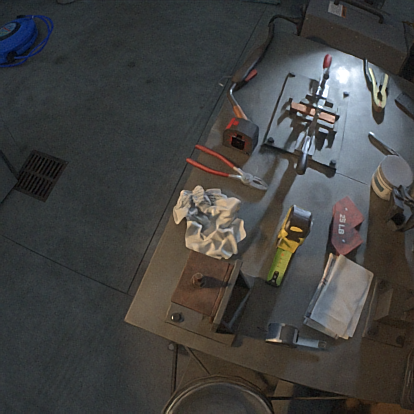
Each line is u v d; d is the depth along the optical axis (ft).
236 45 7.459
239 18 7.938
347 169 2.849
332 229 2.610
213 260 2.106
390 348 2.234
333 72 3.344
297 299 2.394
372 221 2.656
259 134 2.962
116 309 5.049
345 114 3.072
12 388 4.406
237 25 7.800
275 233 2.595
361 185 2.790
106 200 5.776
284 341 2.083
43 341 4.781
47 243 5.432
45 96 6.743
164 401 4.516
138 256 5.399
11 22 7.073
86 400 4.453
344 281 2.428
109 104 6.636
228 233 2.496
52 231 5.521
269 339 2.140
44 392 4.444
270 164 2.841
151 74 6.994
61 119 6.477
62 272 5.246
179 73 7.017
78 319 4.958
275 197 2.718
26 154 6.133
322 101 3.124
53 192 5.815
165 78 6.949
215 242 2.540
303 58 3.410
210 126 6.450
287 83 3.200
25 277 5.180
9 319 4.878
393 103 3.220
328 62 3.140
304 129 2.972
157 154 6.167
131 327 4.948
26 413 4.253
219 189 2.727
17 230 5.504
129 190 5.863
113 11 8.036
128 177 5.964
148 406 4.474
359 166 2.867
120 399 4.496
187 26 7.728
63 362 4.671
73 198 5.777
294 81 3.216
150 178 5.966
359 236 2.541
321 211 2.680
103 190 5.851
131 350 4.808
